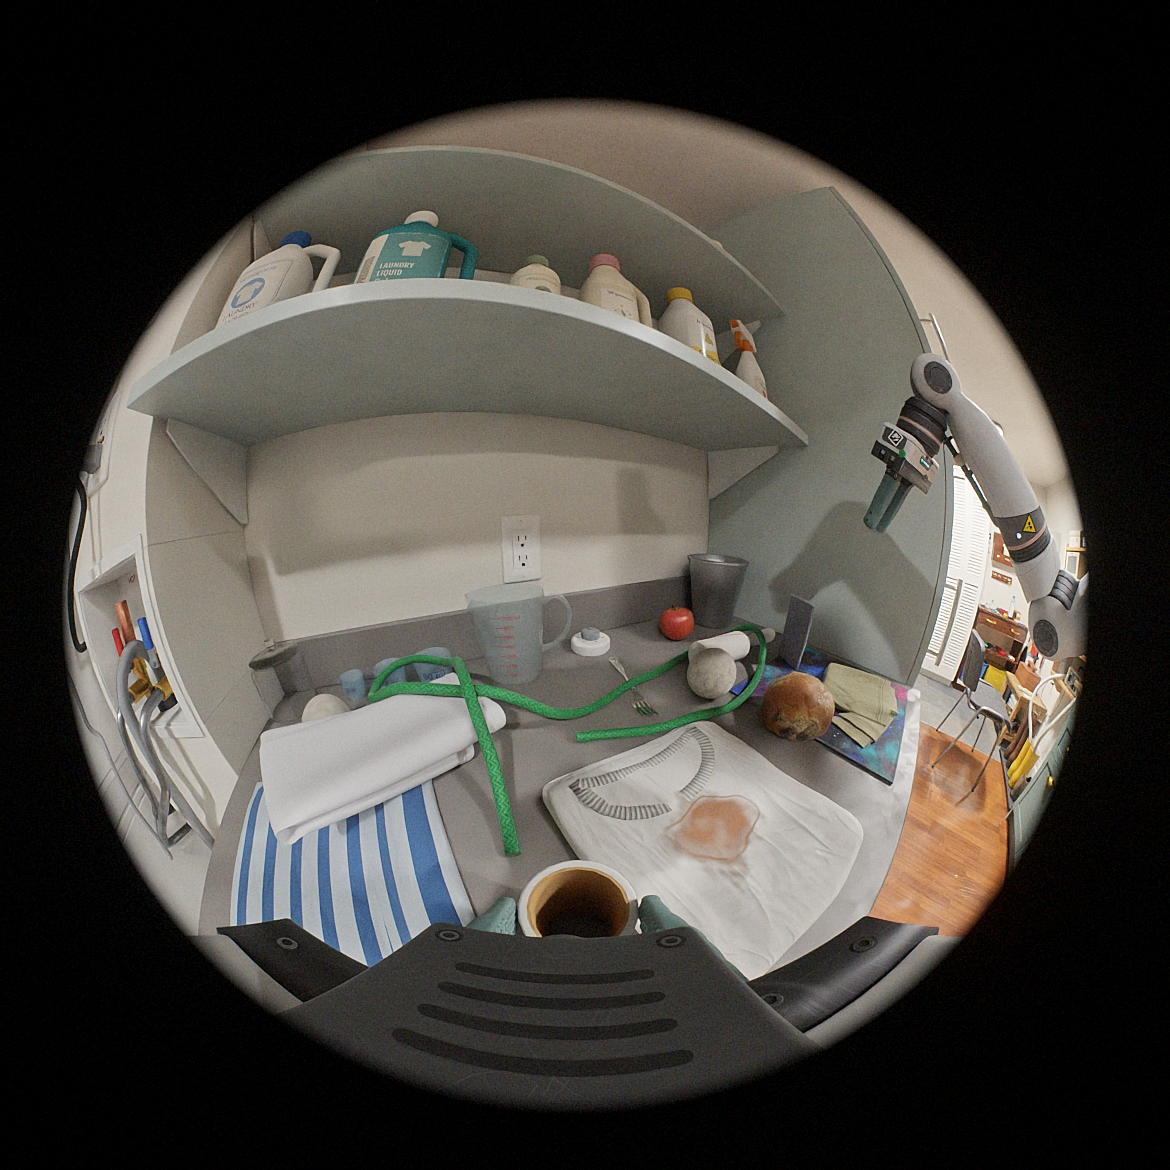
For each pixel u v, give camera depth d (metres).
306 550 0.303
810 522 0.439
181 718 0.090
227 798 0.119
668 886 0.123
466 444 0.381
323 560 0.322
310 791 0.113
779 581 0.531
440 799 0.205
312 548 0.308
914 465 0.134
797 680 0.264
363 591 0.367
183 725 0.086
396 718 0.216
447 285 0.105
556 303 0.145
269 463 0.229
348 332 0.107
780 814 0.157
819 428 0.358
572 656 0.483
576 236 0.192
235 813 0.092
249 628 0.243
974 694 0.463
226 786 0.121
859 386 0.243
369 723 0.199
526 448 0.427
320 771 0.135
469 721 0.228
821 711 0.228
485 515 0.430
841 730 0.237
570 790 0.209
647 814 0.184
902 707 0.229
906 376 0.146
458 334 0.162
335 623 0.353
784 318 0.295
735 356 0.450
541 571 0.499
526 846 0.170
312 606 0.327
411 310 0.112
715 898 0.107
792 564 0.496
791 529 0.482
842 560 0.391
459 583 0.441
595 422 0.457
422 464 0.359
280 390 0.130
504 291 0.125
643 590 0.607
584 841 0.166
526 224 0.157
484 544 0.443
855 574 0.370
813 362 0.301
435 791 0.213
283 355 0.088
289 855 0.092
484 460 0.402
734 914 0.090
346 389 0.193
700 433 0.470
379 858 0.128
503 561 0.462
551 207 0.123
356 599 0.364
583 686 0.396
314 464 0.273
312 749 0.151
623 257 0.241
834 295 0.164
